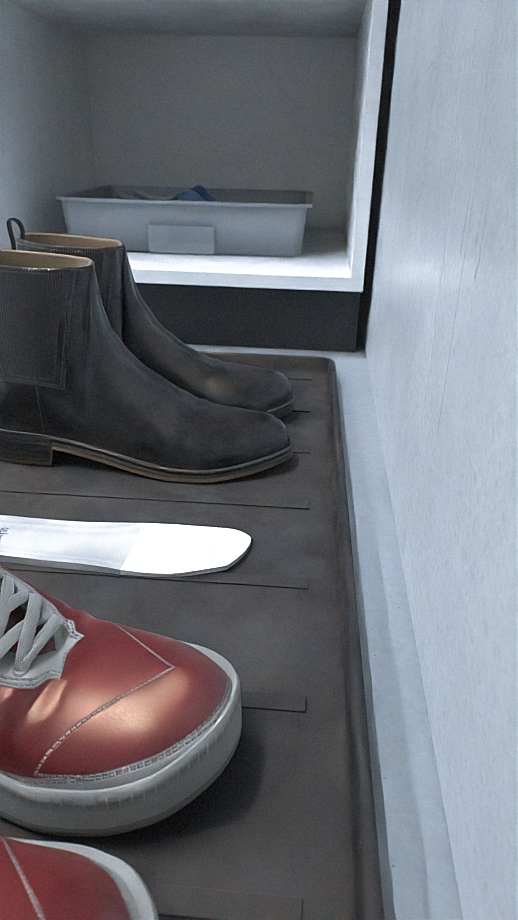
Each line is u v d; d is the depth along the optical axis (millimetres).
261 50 1285
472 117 351
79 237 707
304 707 363
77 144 1295
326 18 1066
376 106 822
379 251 864
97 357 577
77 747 283
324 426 720
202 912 266
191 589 457
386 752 352
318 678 384
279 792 317
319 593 456
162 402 590
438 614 359
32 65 1080
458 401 342
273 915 266
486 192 310
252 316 998
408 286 562
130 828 285
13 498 564
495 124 301
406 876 293
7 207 1024
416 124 574
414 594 438
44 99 1133
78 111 1289
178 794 285
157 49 1301
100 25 1193
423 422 445
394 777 338
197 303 997
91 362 578
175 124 1355
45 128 1144
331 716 359
